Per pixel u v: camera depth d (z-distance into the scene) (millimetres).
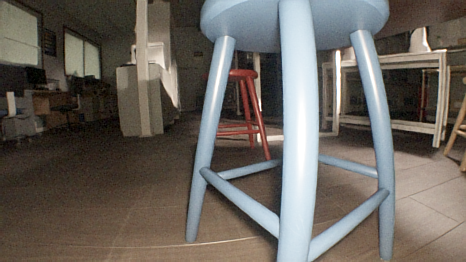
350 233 398
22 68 1590
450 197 446
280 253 166
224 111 5195
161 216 523
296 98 163
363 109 4288
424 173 649
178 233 449
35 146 1594
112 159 1098
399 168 738
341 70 1776
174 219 510
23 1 2266
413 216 406
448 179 560
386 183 274
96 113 4722
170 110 2571
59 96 3167
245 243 410
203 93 6597
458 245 272
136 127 1923
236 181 758
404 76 3734
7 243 327
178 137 1735
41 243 354
